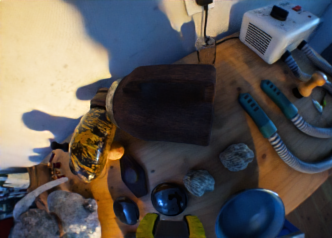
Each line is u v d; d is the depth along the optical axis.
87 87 0.273
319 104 0.145
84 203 0.201
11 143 0.231
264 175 0.163
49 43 0.136
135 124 0.156
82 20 0.141
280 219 0.093
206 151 0.217
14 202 0.645
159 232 0.052
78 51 0.185
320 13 0.312
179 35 0.264
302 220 0.378
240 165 0.148
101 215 0.228
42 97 0.209
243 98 0.206
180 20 0.226
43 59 0.149
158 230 0.054
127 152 0.268
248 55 0.252
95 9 0.137
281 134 0.174
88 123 0.202
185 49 0.315
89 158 0.170
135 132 0.167
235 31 0.310
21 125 0.218
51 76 0.188
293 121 0.161
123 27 0.192
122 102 0.156
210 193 0.186
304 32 0.131
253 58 0.245
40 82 0.179
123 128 0.180
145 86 0.146
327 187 0.375
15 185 0.338
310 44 0.544
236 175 0.183
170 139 0.165
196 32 0.272
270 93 0.192
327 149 0.117
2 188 0.562
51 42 0.137
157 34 0.239
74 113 0.322
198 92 0.135
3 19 0.059
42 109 0.234
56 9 0.100
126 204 0.206
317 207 0.360
